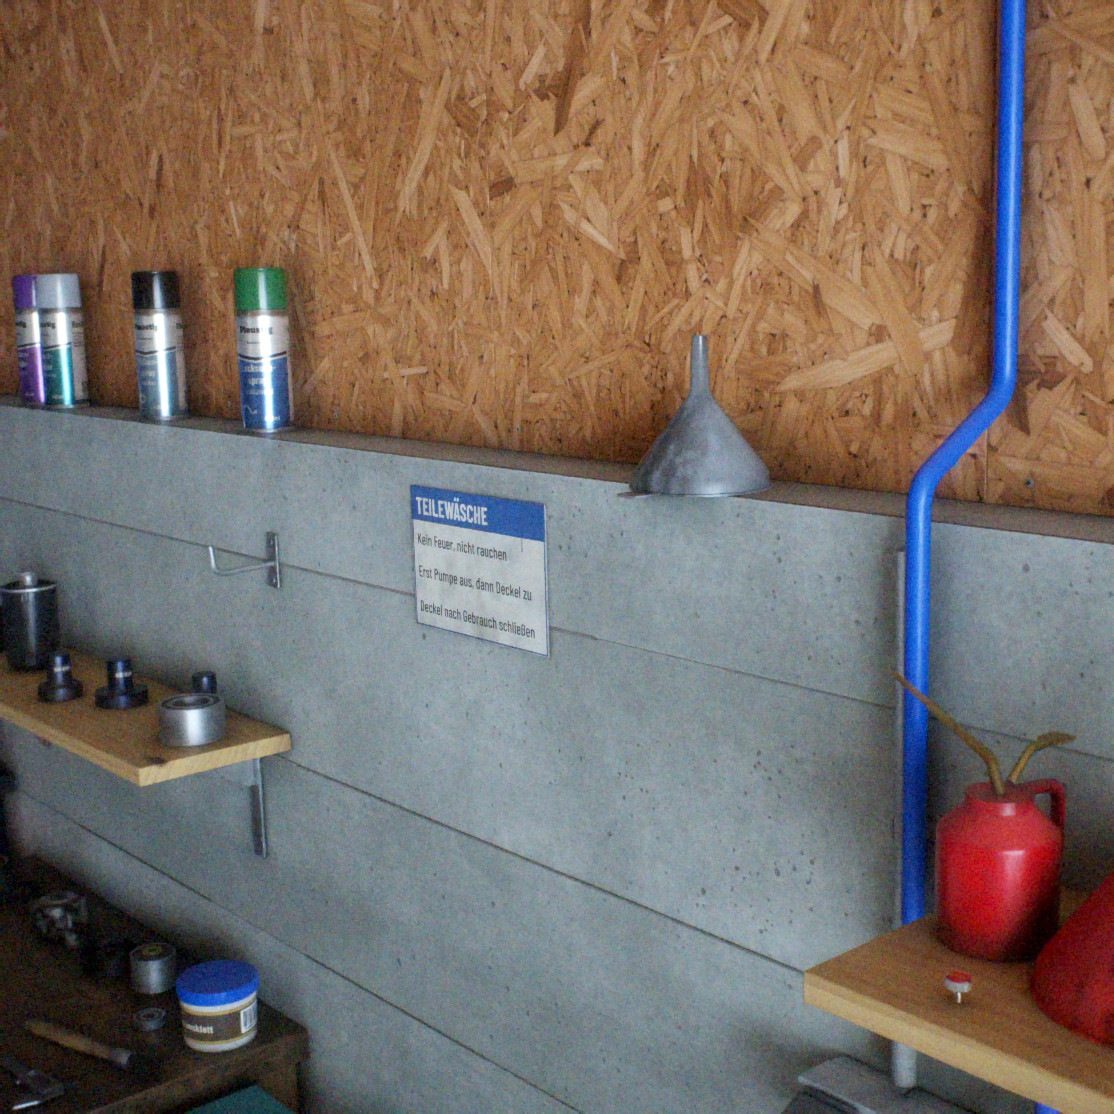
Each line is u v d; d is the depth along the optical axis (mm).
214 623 2077
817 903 1332
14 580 2580
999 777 1033
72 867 2555
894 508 1258
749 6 1384
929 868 1237
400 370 1854
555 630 1543
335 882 1931
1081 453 1199
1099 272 1168
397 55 1777
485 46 1660
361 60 1830
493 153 1674
